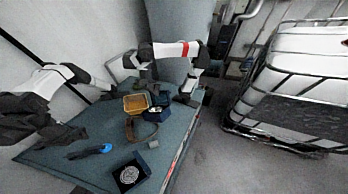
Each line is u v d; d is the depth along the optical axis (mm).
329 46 1070
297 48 1083
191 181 1356
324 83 848
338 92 850
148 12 951
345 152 1260
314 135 1168
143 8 1135
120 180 538
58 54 697
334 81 833
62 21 678
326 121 1006
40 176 866
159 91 629
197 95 933
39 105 392
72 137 462
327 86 849
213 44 2775
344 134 1048
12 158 652
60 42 691
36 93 393
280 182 1354
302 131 1178
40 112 392
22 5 569
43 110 400
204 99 1972
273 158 1510
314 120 1036
